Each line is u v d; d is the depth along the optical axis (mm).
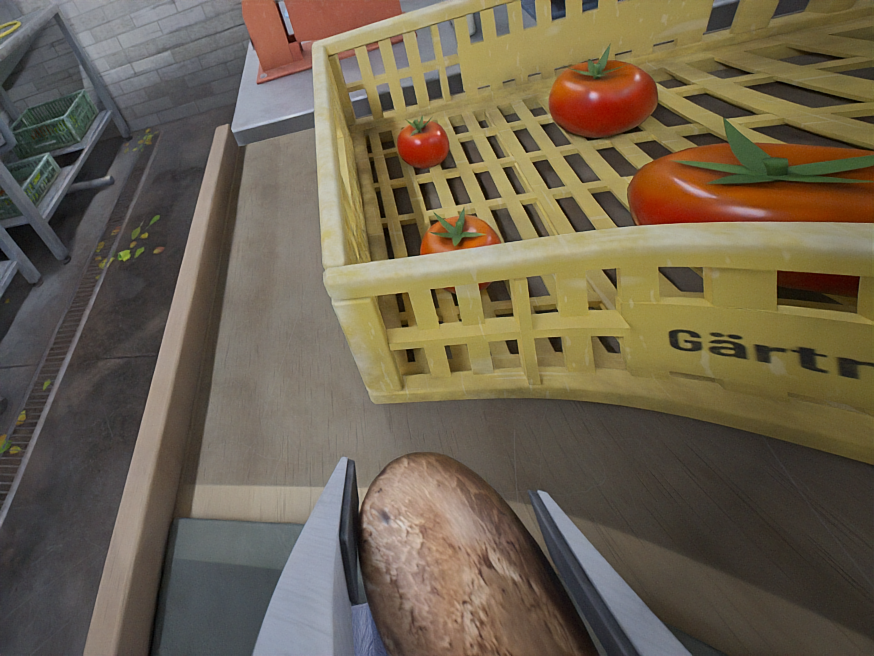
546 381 256
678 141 354
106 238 2161
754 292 209
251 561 256
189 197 2161
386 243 399
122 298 1806
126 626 240
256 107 679
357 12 677
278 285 408
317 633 104
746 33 411
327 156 322
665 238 195
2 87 2980
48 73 2864
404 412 291
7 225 2124
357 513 147
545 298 298
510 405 272
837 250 186
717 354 229
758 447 246
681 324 224
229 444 318
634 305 223
